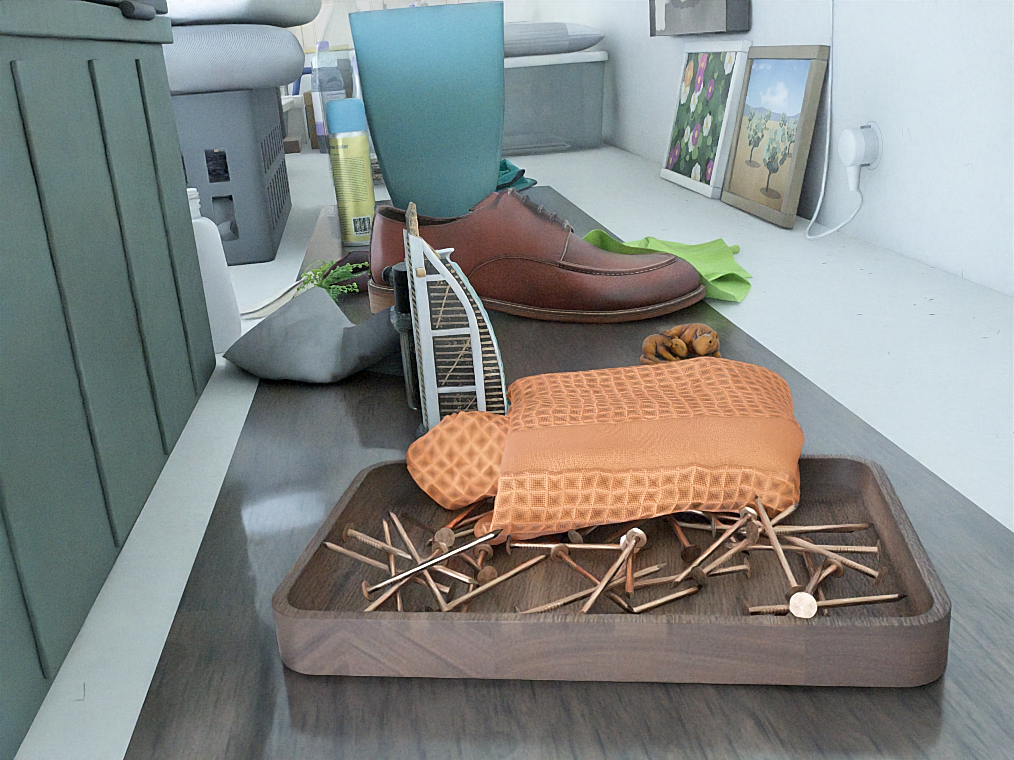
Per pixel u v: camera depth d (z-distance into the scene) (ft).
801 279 3.098
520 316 2.910
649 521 1.564
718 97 4.737
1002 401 2.012
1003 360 2.247
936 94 3.039
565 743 1.123
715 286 2.821
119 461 1.675
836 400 2.080
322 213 5.164
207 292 2.710
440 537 1.451
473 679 1.250
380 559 1.509
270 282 3.629
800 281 3.075
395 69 4.287
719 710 1.158
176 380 2.145
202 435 2.160
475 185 4.535
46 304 1.411
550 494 1.454
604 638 1.194
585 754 1.103
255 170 3.893
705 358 1.827
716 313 2.788
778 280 3.107
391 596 1.325
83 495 1.479
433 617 1.225
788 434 1.535
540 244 2.808
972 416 1.949
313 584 1.396
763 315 2.741
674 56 5.678
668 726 1.138
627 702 1.184
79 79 1.680
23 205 1.363
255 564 1.579
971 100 2.861
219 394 2.424
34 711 1.217
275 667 1.305
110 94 1.863
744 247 3.613
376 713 1.199
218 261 2.711
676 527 1.470
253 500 1.813
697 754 1.090
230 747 1.157
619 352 2.507
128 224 1.855
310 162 7.857
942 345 2.381
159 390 1.951
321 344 2.456
